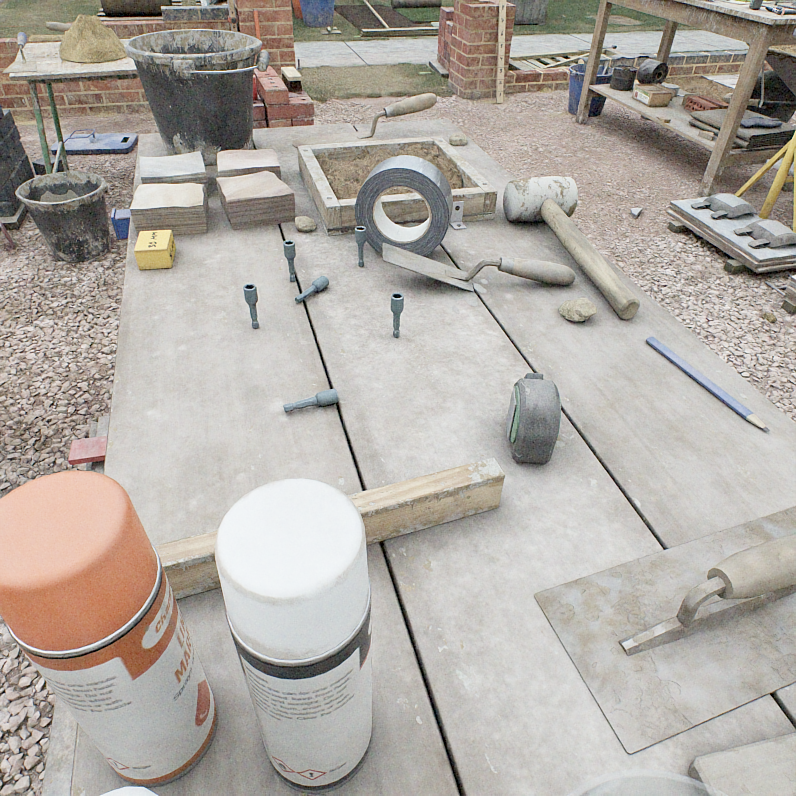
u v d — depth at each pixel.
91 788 0.362
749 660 0.430
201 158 1.037
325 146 1.097
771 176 3.377
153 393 0.637
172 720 0.329
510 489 0.548
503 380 0.668
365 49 5.640
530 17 6.712
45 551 0.240
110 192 2.980
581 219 2.878
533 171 3.351
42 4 7.075
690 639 0.441
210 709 0.374
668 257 2.613
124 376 0.658
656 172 3.383
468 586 0.472
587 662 0.426
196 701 0.348
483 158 1.204
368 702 0.336
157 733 0.325
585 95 3.914
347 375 0.668
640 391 0.659
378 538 0.497
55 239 2.370
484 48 4.239
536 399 0.540
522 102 4.406
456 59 4.421
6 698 1.155
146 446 0.578
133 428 0.597
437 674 0.419
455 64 4.452
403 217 0.942
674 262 2.578
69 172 2.472
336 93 4.444
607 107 4.347
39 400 1.817
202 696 0.357
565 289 0.822
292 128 1.320
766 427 0.613
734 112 2.830
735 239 2.518
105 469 0.556
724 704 0.407
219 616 0.448
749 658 0.431
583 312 0.744
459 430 0.605
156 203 0.891
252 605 0.235
